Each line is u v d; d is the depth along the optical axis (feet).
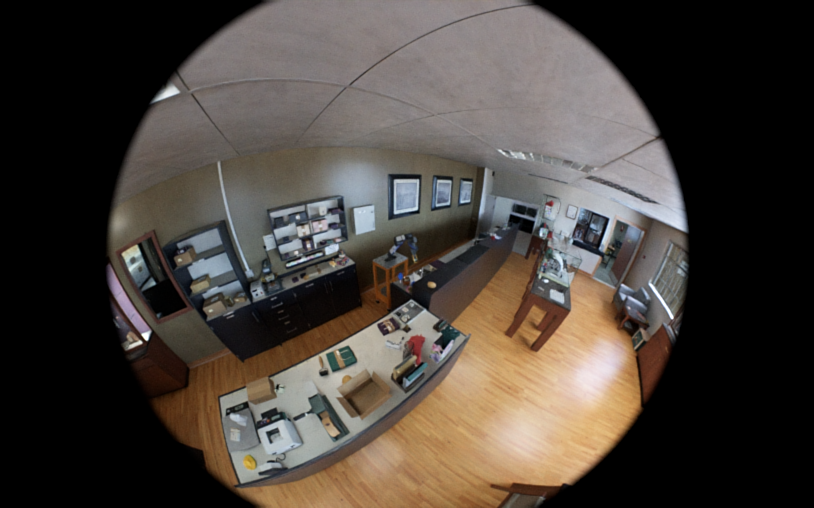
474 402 4.248
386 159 7.682
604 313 6.212
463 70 1.043
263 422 1.480
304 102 1.689
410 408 3.525
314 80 1.171
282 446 1.205
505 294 9.589
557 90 0.762
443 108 2.255
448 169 11.292
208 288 3.469
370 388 2.818
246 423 1.404
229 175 3.575
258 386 2.166
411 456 2.749
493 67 0.853
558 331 6.270
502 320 7.706
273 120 1.995
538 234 12.663
